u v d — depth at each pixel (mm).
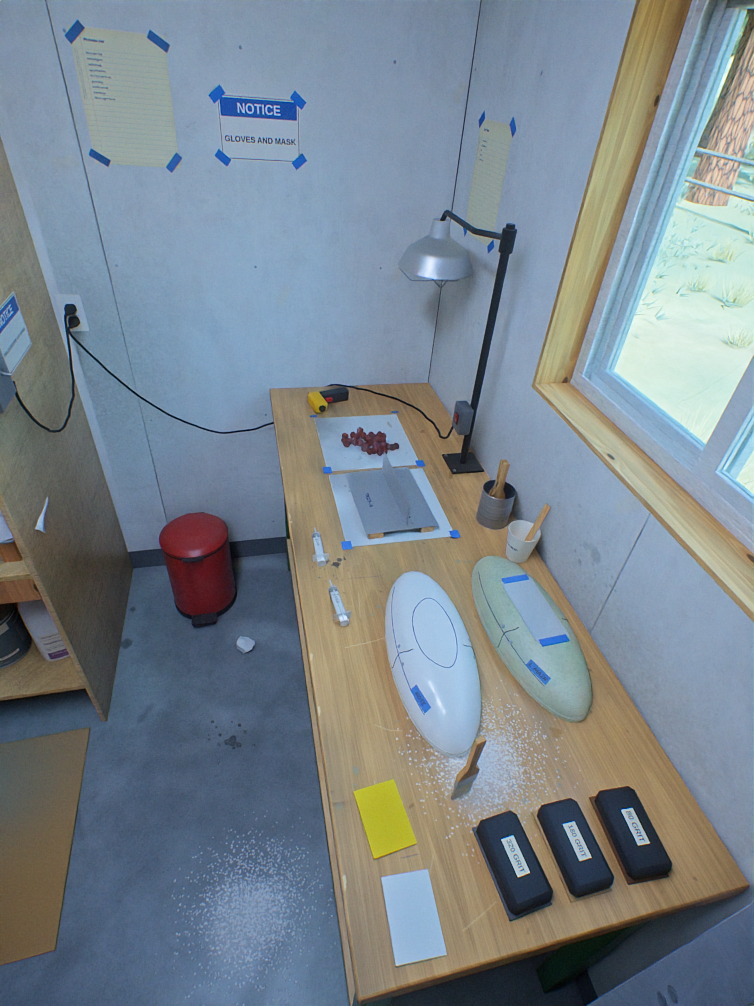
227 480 2174
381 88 1483
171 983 1314
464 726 923
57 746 1732
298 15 1352
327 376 1986
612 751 954
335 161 1567
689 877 808
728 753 839
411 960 705
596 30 992
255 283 1728
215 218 1589
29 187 1448
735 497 908
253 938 1392
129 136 1427
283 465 1559
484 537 1376
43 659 1777
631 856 793
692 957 377
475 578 1224
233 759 1743
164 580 2312
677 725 941
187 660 2016
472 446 1723
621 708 1021
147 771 1695
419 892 766
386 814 843
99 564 1876
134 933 1383
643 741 972
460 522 1415
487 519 1389
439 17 1416
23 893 1428
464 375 1737
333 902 1464
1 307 1287
